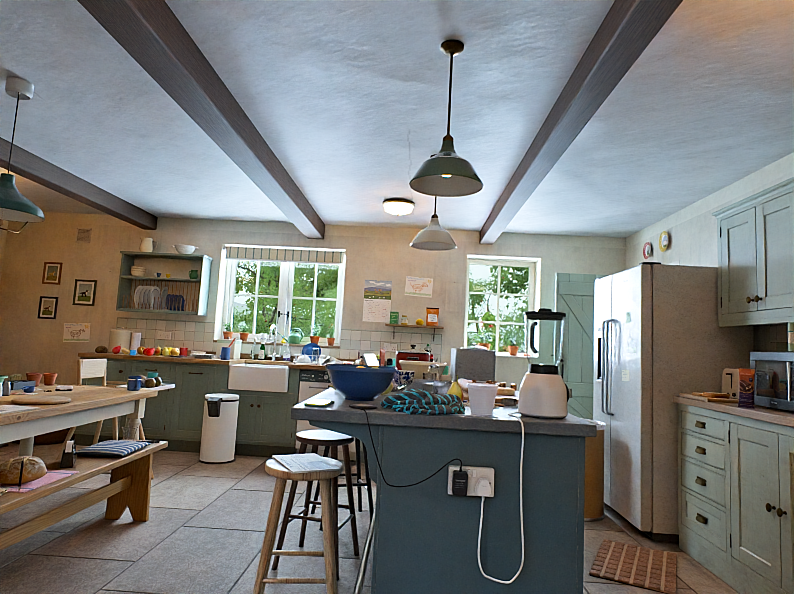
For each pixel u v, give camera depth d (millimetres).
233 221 6010
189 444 5221
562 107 2635
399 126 3203
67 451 2668
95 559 2662
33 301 5985
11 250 6056
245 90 2841
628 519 3524
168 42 2154
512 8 2045
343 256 5972
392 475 1744
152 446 3258
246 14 2174
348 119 3136
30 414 2452
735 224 3275
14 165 3886
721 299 3380
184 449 5217
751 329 3448
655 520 3340
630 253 5695
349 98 2866
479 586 1698
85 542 2868
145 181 4650
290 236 5969
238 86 2800
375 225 5885
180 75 2359
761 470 2549
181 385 5233
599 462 3779
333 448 2721
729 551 2754
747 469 2654
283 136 3455
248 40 2363
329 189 4596
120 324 5915
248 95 2898
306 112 3072
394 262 5901
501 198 4459
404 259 5900
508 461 1737
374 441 1777
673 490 3356
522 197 4041
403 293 5859
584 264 5831
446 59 2429
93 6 1889
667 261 4844
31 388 3161
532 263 6114
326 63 2520
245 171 3670
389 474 1745
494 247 5884
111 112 3218
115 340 5593
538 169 3408
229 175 4347
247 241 5980
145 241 5835
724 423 2857
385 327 5824
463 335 5790
